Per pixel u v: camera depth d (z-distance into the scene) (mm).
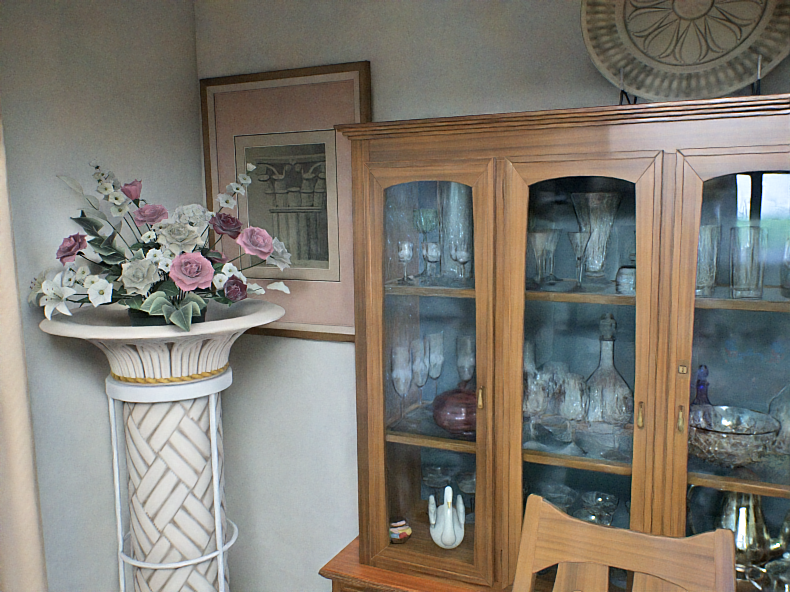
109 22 1996
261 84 2185
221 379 1768
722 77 1458
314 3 2113
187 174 2305
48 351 1860
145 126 2133
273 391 2343
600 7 1581
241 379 2395
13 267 1432
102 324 1834
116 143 2036
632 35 1566
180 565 1730
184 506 1749
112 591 2090
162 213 1717
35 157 1803
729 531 1200
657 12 1547
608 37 1569
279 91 2171
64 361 1906
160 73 2179
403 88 2023
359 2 2050
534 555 1334
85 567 1997
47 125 1830
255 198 2266
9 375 1434
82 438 1970
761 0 1462
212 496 1799
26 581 1483
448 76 1961
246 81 2204
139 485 1746
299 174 2184
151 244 1851
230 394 2423
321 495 2308
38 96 1803
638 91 1523
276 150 2208
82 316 1801
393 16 2010
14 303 1434
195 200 2344
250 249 1674
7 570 1509
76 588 1972
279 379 2327
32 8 1778
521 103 1883
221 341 1713
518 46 1870
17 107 1752
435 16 1957
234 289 1587
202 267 1621
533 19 1845
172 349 1643
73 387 1936
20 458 1457
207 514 1787
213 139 2292
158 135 2182
